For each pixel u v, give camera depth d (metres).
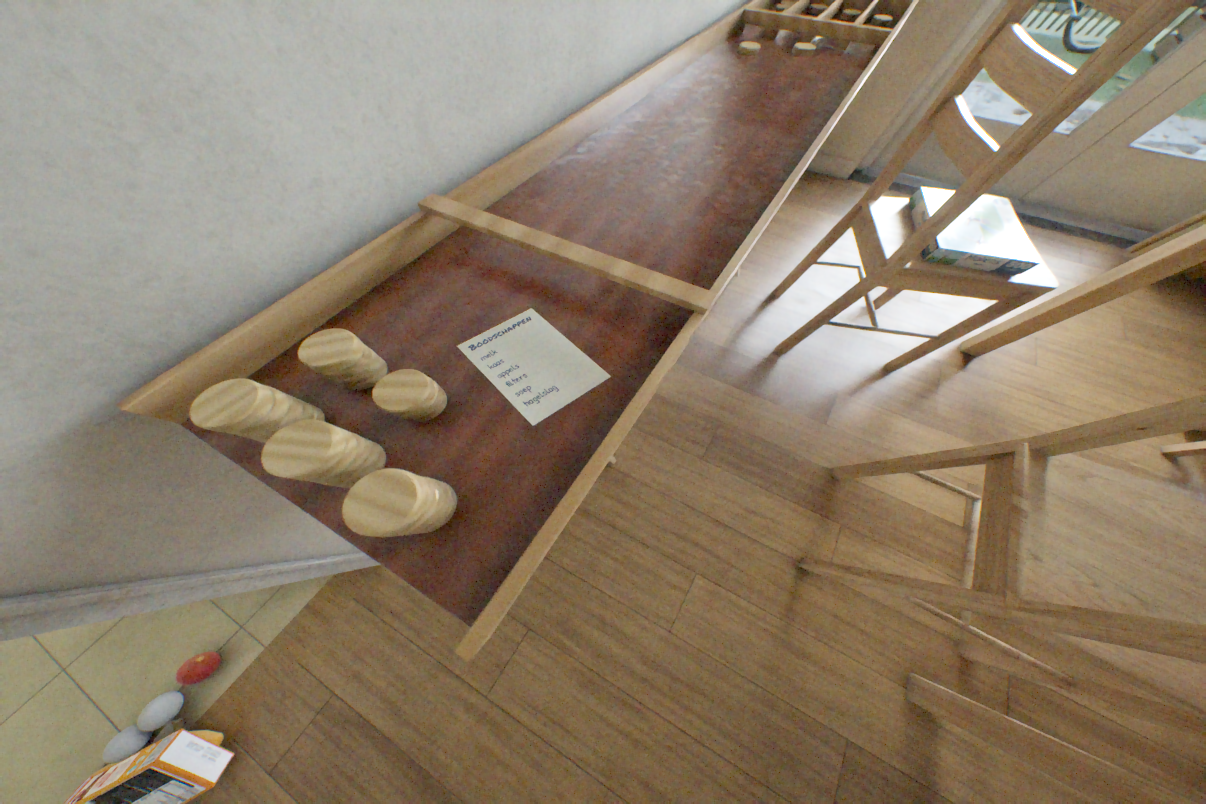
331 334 0.281
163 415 0.282
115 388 0.274
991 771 0.698
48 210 0.206
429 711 0.736
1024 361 1.222
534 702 0.745
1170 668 0.431
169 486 0.348
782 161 0.525
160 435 0.317
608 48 0.537
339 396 0.310
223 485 0.396
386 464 0.278
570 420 0.300
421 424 0.297
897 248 0.841
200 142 0.242
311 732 0.717
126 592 0.356
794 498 0.971
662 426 1.080
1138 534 0.511
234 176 0.265
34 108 0.186
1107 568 0.488
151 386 0.268
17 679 0.756
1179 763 0.707
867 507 0.960
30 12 0.172
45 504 0.277
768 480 0.996
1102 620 0.386
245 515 0.444
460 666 0.775
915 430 1.082
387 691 0.752
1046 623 0.431
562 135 0.505
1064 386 1.171
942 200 0.870
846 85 0.672
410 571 0.240
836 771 0.696
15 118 0.183
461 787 0.679
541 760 0.700
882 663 0.785
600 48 0.522
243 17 0.228
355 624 0.812
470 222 0.362
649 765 0.698
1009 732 0.583
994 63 0.614
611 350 0.339
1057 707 0.749
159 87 0.215
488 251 0.412
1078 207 1.623
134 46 0.201
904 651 0.796
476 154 0.439
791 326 1.294
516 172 0.467
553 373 0.323
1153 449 1.057
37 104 0.186
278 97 0.262
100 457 0.290
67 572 0.315
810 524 0.936
